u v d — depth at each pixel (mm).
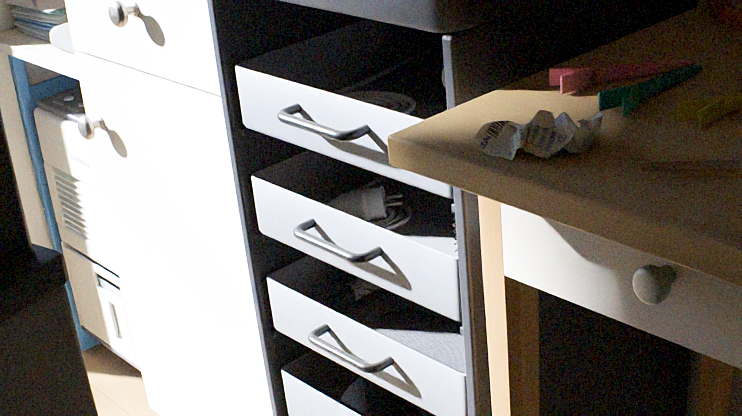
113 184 1574
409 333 1247
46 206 1953
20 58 1731
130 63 1409
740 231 650
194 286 1492
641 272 763
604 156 768
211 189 1363
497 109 868
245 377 1476
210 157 1338
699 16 1049
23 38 1776
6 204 528
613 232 702
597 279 834
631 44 986
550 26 975
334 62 1262
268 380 1340
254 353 1432
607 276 825
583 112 846
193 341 1557
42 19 1737
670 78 873
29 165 1939
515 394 964
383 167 1037
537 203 745
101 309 1930
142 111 1429
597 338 1157
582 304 856
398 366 1135
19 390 536
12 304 522
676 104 845
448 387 1083
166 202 1467
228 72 1176
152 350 1680
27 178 1943
